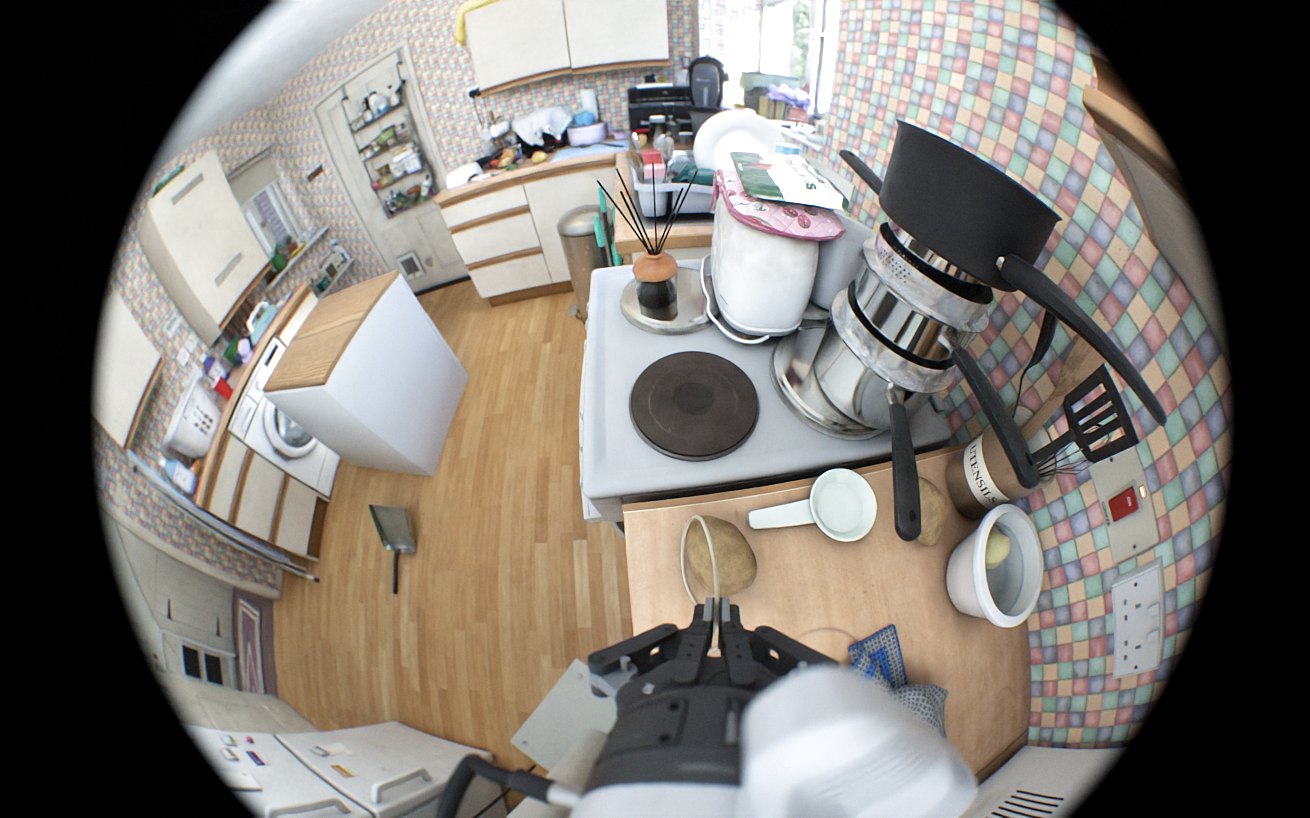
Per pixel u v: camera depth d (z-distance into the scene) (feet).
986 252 0.548
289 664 2.213
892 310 0.958
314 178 3.465
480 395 5.367
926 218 0.641
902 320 0.943
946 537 1.093
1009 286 0.585
